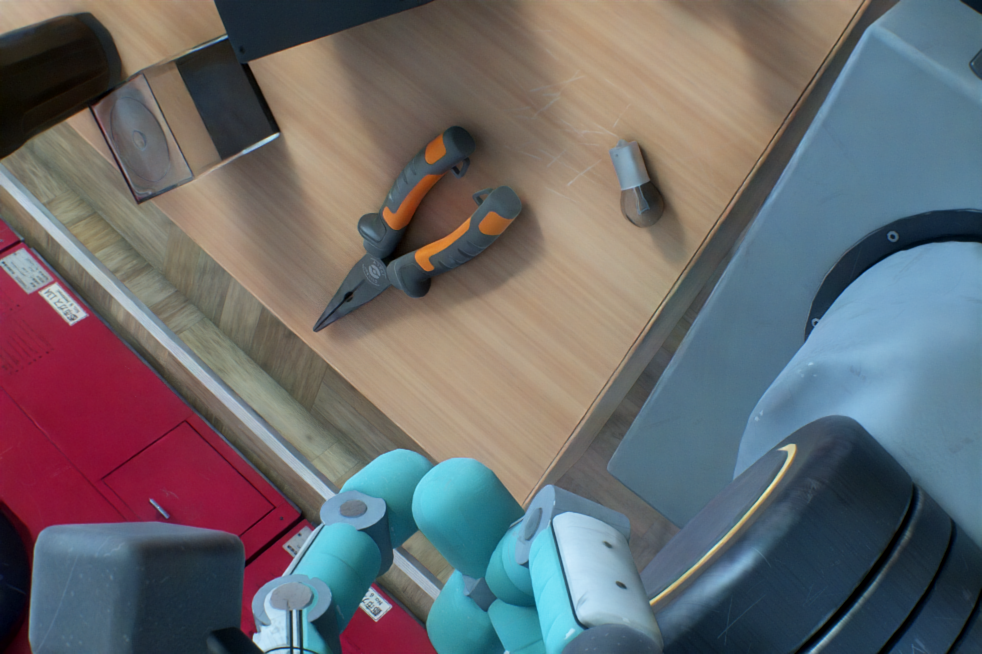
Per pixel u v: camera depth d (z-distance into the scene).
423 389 0.799
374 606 2.230
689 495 0.599
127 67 0.830
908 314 0.392
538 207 0.658
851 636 0.297
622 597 0.196
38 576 0.137
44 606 0.136
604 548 0.212
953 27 0.446
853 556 0.303
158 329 2.345
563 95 0.610
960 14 0.458
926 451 0.368
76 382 2.317
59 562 0.136
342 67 0.697
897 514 0.315
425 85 0.664
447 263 0.693
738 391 0.547
